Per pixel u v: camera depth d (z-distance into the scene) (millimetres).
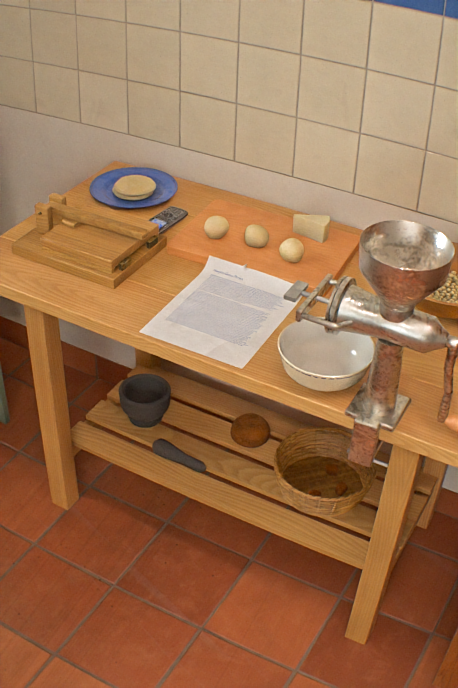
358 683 1853
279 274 1757
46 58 2177
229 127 2004
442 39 1625
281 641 1958
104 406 2339
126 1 1961
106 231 1817
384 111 1778
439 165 1776
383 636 1961
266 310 1691
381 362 1374
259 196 2063
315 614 2022
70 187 2373
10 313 2811
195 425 2283
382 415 1428
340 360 1548
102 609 2029
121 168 2141
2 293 1772
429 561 2149
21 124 2345
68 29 2091
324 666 1896
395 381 1394
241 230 1898
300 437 2149
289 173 1986
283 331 1521
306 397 1484
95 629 1979
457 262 1768
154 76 2036
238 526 2259
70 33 2095
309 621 2005
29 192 2468
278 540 2218
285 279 1745
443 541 2203
